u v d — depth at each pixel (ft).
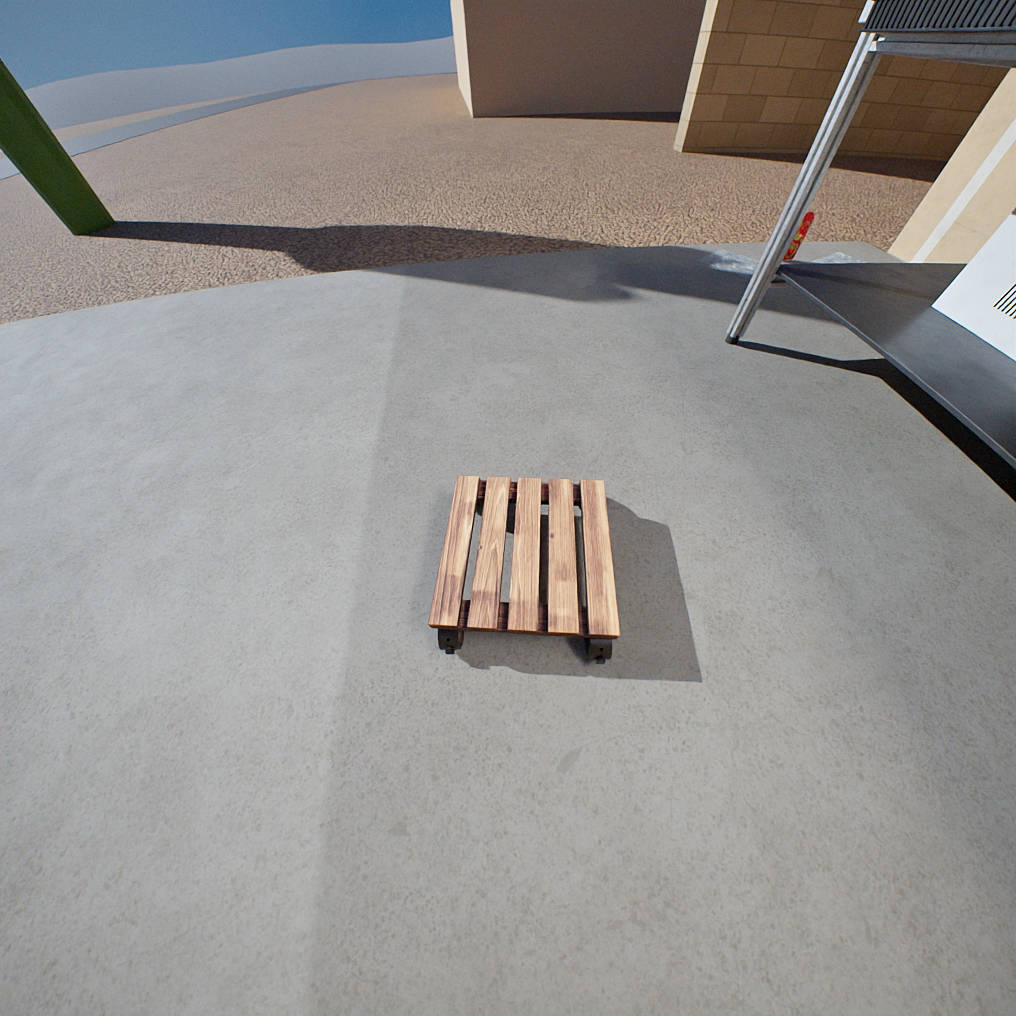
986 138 3.813
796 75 9.419
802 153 11.075
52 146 7.038
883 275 2.973
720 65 9.189
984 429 1.773
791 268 3.046
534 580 1.866
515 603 1.795
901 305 2.628
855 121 10.382
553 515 2.107
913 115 10.264
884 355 2.245
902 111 10.175
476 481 2.281
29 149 6.757
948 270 3.076
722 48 8.893
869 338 2.332
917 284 2.870
